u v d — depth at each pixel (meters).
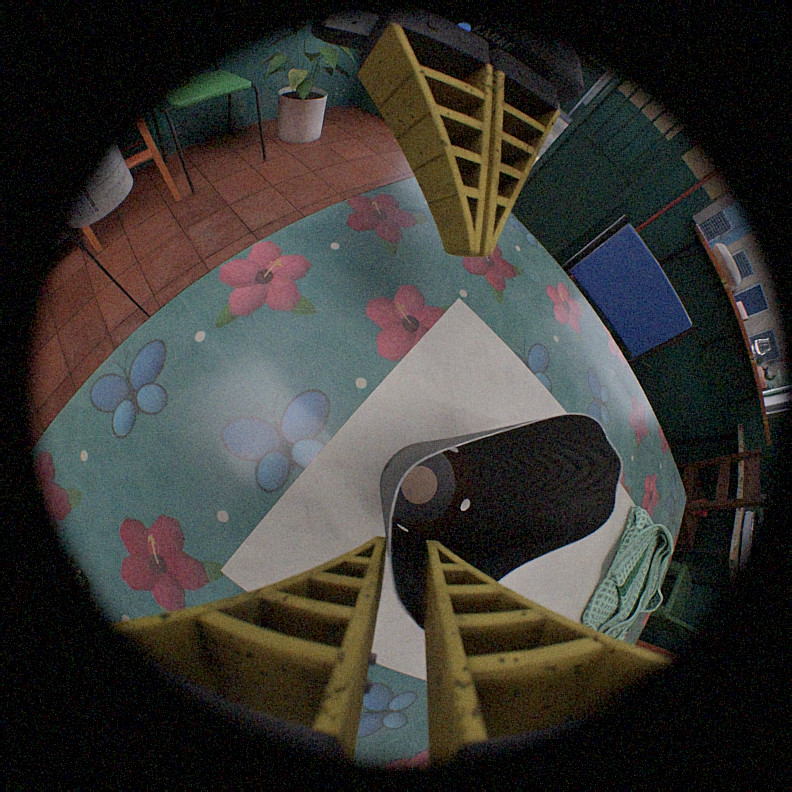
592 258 0.494
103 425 0.119
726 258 0.605
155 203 0.798
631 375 0.338
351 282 0.211
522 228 0.320
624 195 0.907
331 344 0.193
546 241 1.463
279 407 0.171
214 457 0.148
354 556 0.067
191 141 0.893
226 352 0.165
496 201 0.078
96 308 0.636
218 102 0.794
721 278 0.661
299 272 0.197
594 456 0.107
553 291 0.304
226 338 0.167
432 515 0.182
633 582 0.216
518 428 0.132
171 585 0.112
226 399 0.159
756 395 0.895
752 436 1.000
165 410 0.141
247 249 0.186
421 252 0.244
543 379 0.259
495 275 0.271
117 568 0.098
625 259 0.447
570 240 1.315
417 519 0.178
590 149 0.899
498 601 0.050
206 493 0.140
